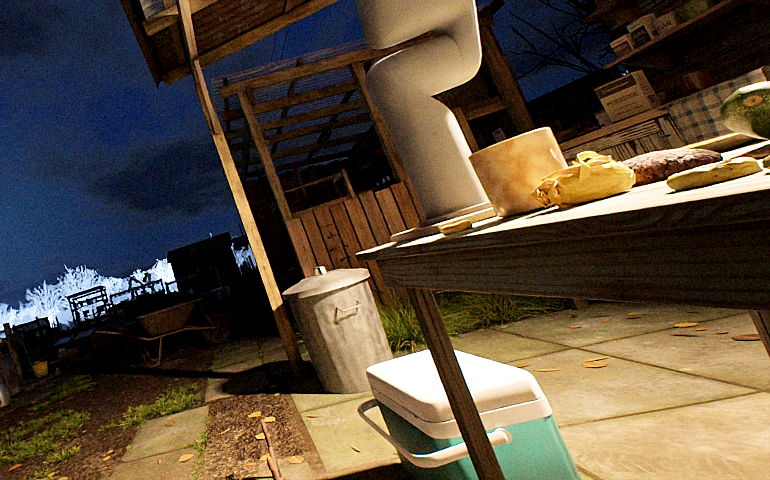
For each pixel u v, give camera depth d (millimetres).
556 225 336
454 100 3307
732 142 545
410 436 1046
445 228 545
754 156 348
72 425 3032
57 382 5856
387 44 701
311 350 2143
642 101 1879
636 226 278
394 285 751
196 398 2749
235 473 1566
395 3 661
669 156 410
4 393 5230
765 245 242
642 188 388
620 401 1298
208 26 2549
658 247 295
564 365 1628
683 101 1562
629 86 1903
